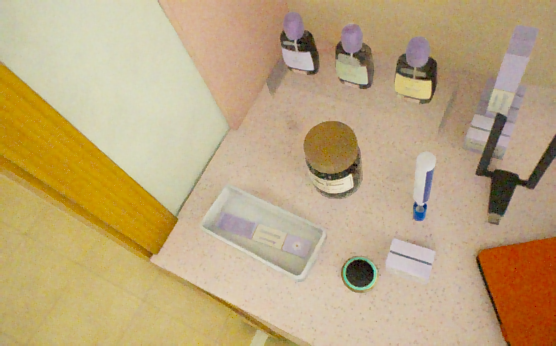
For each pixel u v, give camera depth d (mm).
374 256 560
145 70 508
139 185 545
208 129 659
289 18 585
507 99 542
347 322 529
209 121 655
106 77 462
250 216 617
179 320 1446
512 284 498
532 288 492
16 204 1822
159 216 601
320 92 701
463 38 613
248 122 703
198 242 621
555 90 617
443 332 503
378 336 515
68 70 420
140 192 550
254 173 655
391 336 512
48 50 396
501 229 543
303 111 691
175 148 603
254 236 600
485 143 569
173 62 545
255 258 576
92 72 445
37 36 383
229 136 698
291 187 631
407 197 588
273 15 688
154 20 496
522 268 504
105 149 492
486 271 510
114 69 468
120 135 505
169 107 565
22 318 1570
